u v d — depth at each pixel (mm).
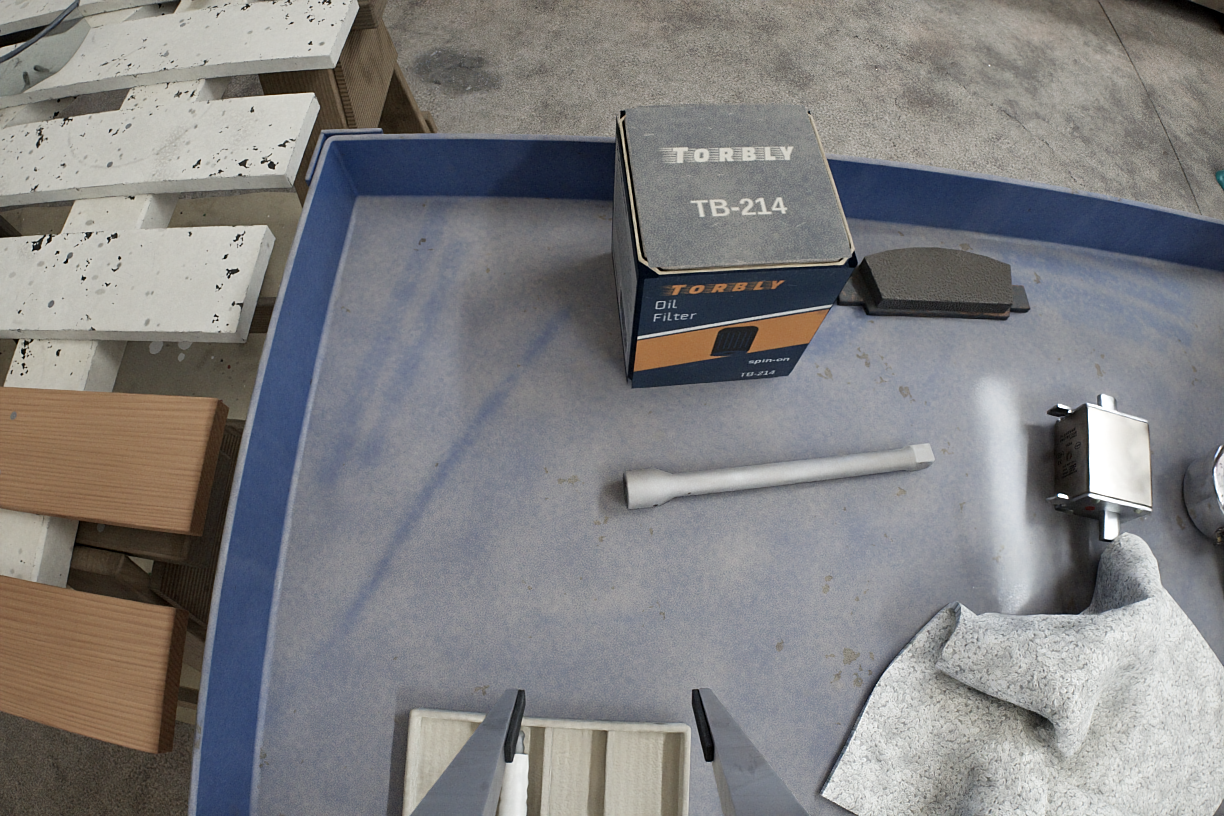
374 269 362
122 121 508
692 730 282
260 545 285
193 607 506
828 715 284
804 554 311
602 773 272
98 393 413
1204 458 315
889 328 356
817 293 265
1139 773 265
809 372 345
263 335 1276
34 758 955
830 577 307
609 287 360
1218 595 302
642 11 1641
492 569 306
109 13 596
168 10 628
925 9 1705
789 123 270
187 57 536
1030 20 1728
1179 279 378
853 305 359
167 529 385
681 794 260
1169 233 355
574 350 346
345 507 314
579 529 313
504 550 309
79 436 401
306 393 331
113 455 398
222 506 552
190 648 570
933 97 1564
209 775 231
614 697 286
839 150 1479
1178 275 380
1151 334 361
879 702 282
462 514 315
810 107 1527
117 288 444
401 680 286
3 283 446
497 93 1518
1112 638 234
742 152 263
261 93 1524
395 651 291
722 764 153
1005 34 1689
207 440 404
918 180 344
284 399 306
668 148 263
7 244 460
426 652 291
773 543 313
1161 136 1581
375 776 270
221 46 540
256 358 1257
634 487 303
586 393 338
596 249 369
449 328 350
